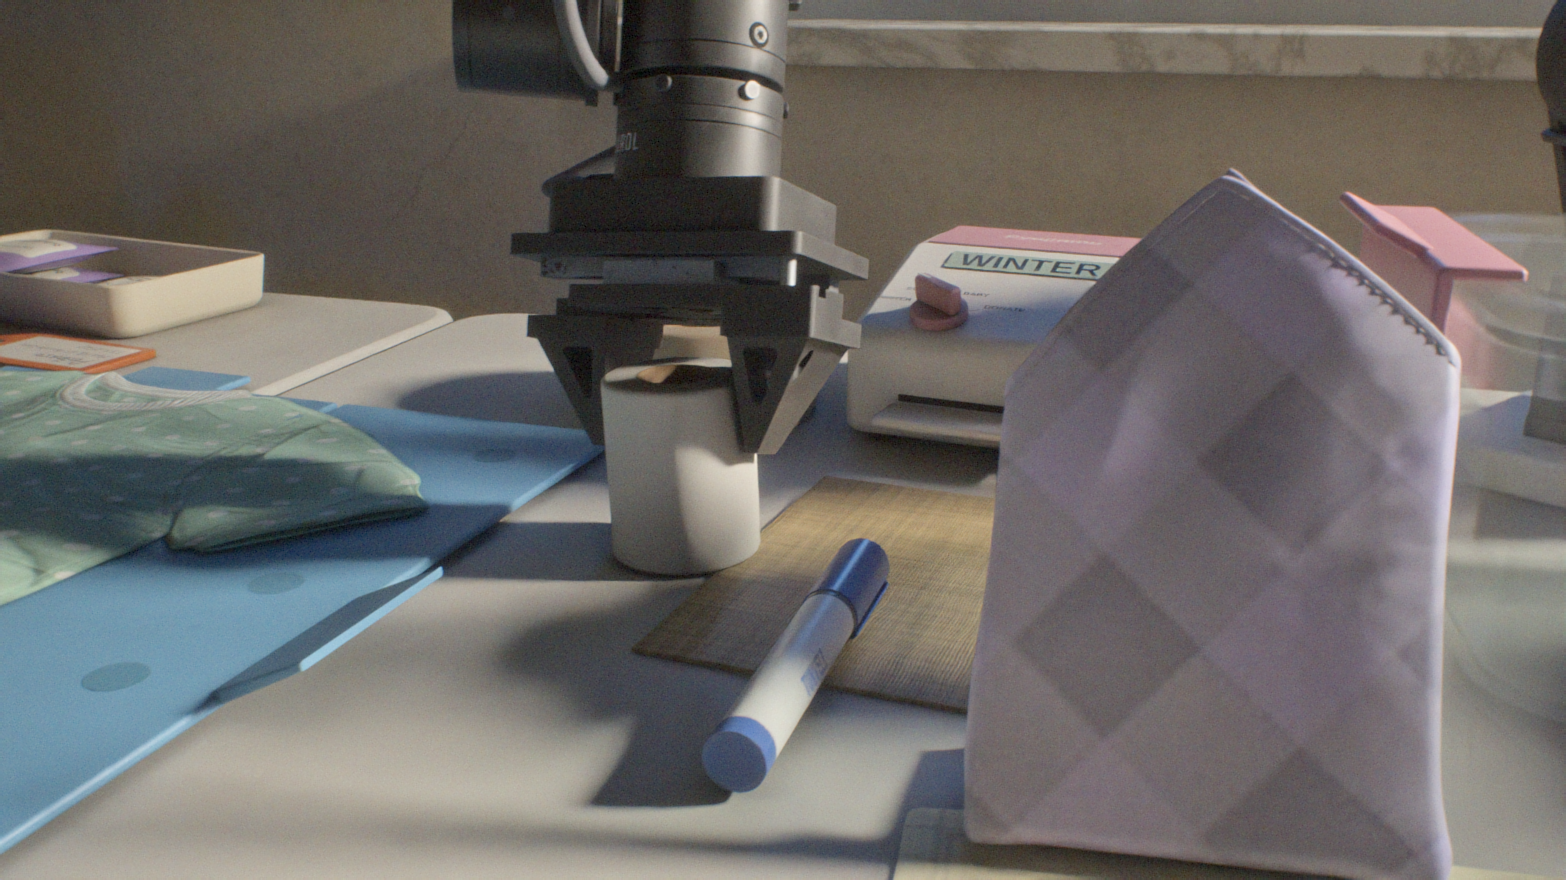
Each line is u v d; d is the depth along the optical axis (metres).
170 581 0.475
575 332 0.511
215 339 0.816
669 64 0.479
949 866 0.334
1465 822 0.354
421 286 1.115
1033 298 0.630
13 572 0.474
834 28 0.931
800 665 0.395
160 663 0.419
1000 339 0.604
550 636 0.452
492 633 0.454
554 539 0.529
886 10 1.014
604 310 0.498
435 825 0.352
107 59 1.145
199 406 0.654
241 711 0.406
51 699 0.398
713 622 0.458
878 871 0.334
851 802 0.362
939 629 0.453
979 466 0.609
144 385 0.693
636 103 0.485
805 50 0.940
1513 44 0.814
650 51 0.482
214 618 0.448
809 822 0.353
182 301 0.837
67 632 0.438
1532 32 0.818
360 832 0.349
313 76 1.092
